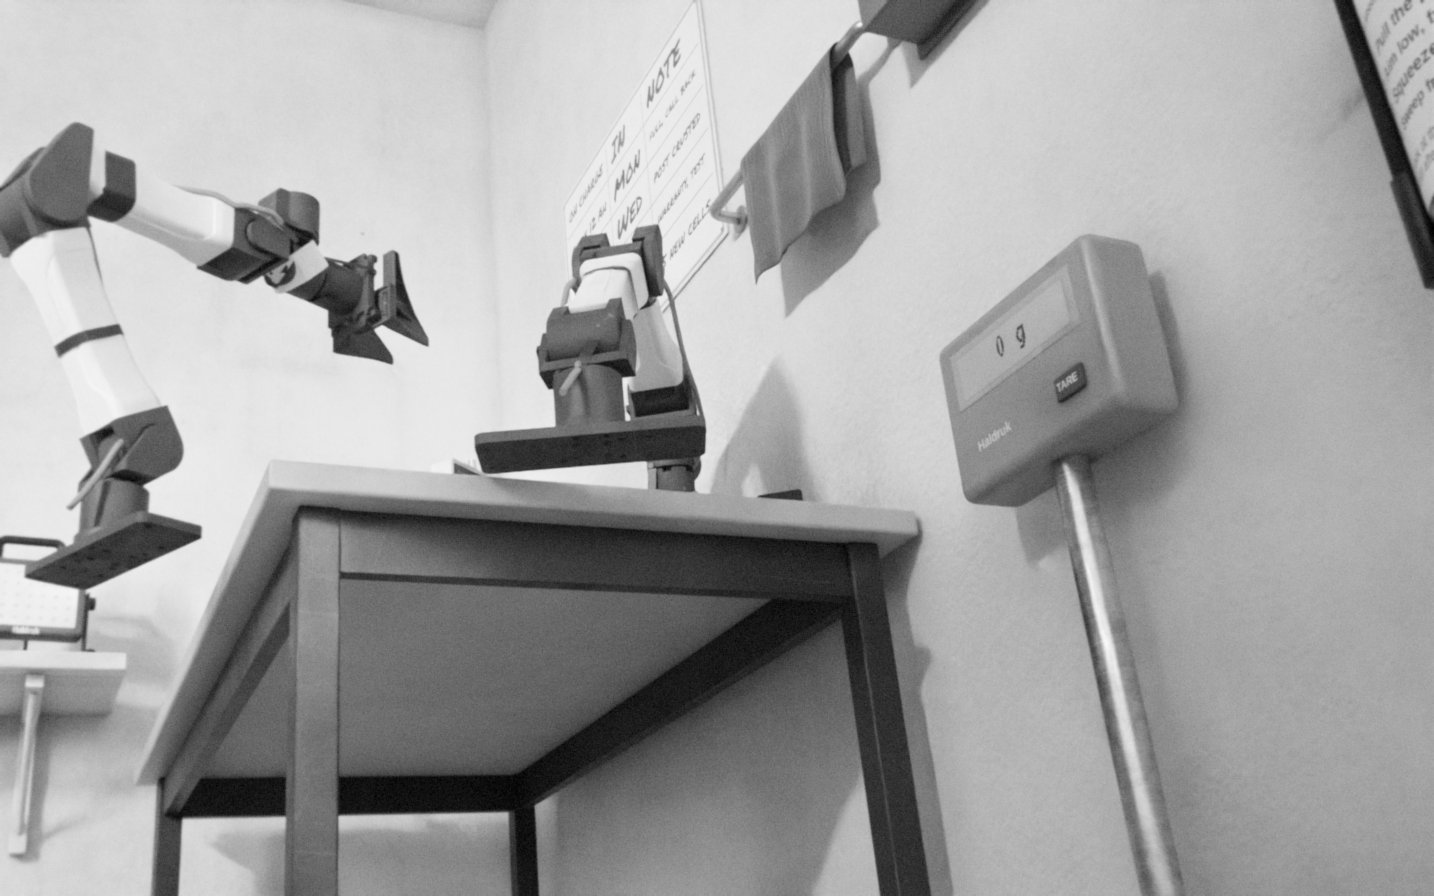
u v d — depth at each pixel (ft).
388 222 9.682
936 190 4.956
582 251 5.183
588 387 4.120
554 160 8.863
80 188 4.732
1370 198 3.309
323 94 9.885
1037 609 4.260
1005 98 4.639
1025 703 4.272
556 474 8.298
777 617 5.256
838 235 5.551
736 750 5.937
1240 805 3.495
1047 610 4.219
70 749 7.545
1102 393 3.646
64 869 7.306
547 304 8.732
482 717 6.544
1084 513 3.799
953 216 4.848
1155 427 3.879
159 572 8.108
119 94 9.234
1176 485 3.788
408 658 5.567
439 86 10.328
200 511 8.347
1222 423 3.661
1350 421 3.304
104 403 4.641
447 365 9.422
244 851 7.695
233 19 9.830
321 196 9.548
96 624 7.854
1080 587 3.751
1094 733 3.988
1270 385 3.529
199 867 7.571
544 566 4.321
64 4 9.335
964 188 4.804
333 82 9.960
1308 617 3.361
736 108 6.507
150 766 6.790
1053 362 3.834
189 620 8.069
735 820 5.889
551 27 9.167
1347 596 3.268
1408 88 2.599
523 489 4.264
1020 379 3.957
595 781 7.322
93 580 4.725
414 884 7.991
